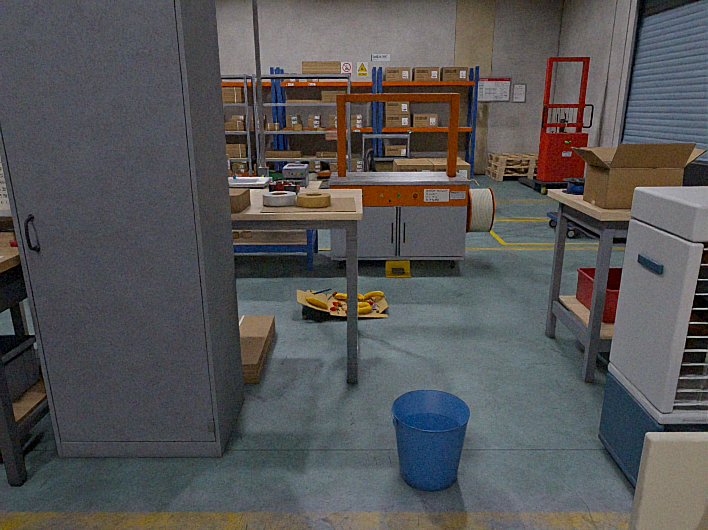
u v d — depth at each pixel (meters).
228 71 10.268
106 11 1.641
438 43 10.103
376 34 10.063
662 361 1.697
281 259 4.845
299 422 2.337
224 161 2.158
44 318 1.937
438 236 4.379
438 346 3.071
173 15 1.643
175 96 1.712
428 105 10.430
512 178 10.206
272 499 1.879
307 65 8.330
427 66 10.222
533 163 9.701
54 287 1.903
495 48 10.123
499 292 3.957
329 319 3.470
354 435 2.242
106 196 1.807
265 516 1.801
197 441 2.089
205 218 1.889
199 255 1.863
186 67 1.686
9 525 1.767
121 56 1.678
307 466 2.050
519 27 10.015
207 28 1.921
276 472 2.018
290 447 2.165
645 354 1.798
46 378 2.006
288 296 3.895
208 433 2.074
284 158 8.655
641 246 1.821
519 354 2.967
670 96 6.408
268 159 8.635
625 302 1.932
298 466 2.051
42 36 1.662
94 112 1.728
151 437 2.080
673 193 1.718
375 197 4.289
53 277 1.892
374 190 4.272
